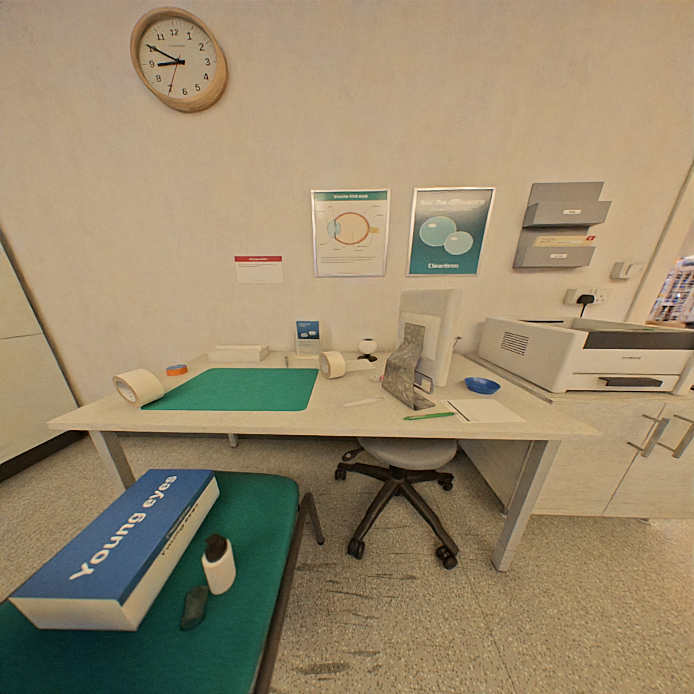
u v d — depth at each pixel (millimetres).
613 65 692
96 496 885
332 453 1121
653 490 672
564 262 836
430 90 727
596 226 839
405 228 864
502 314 962
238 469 1020
